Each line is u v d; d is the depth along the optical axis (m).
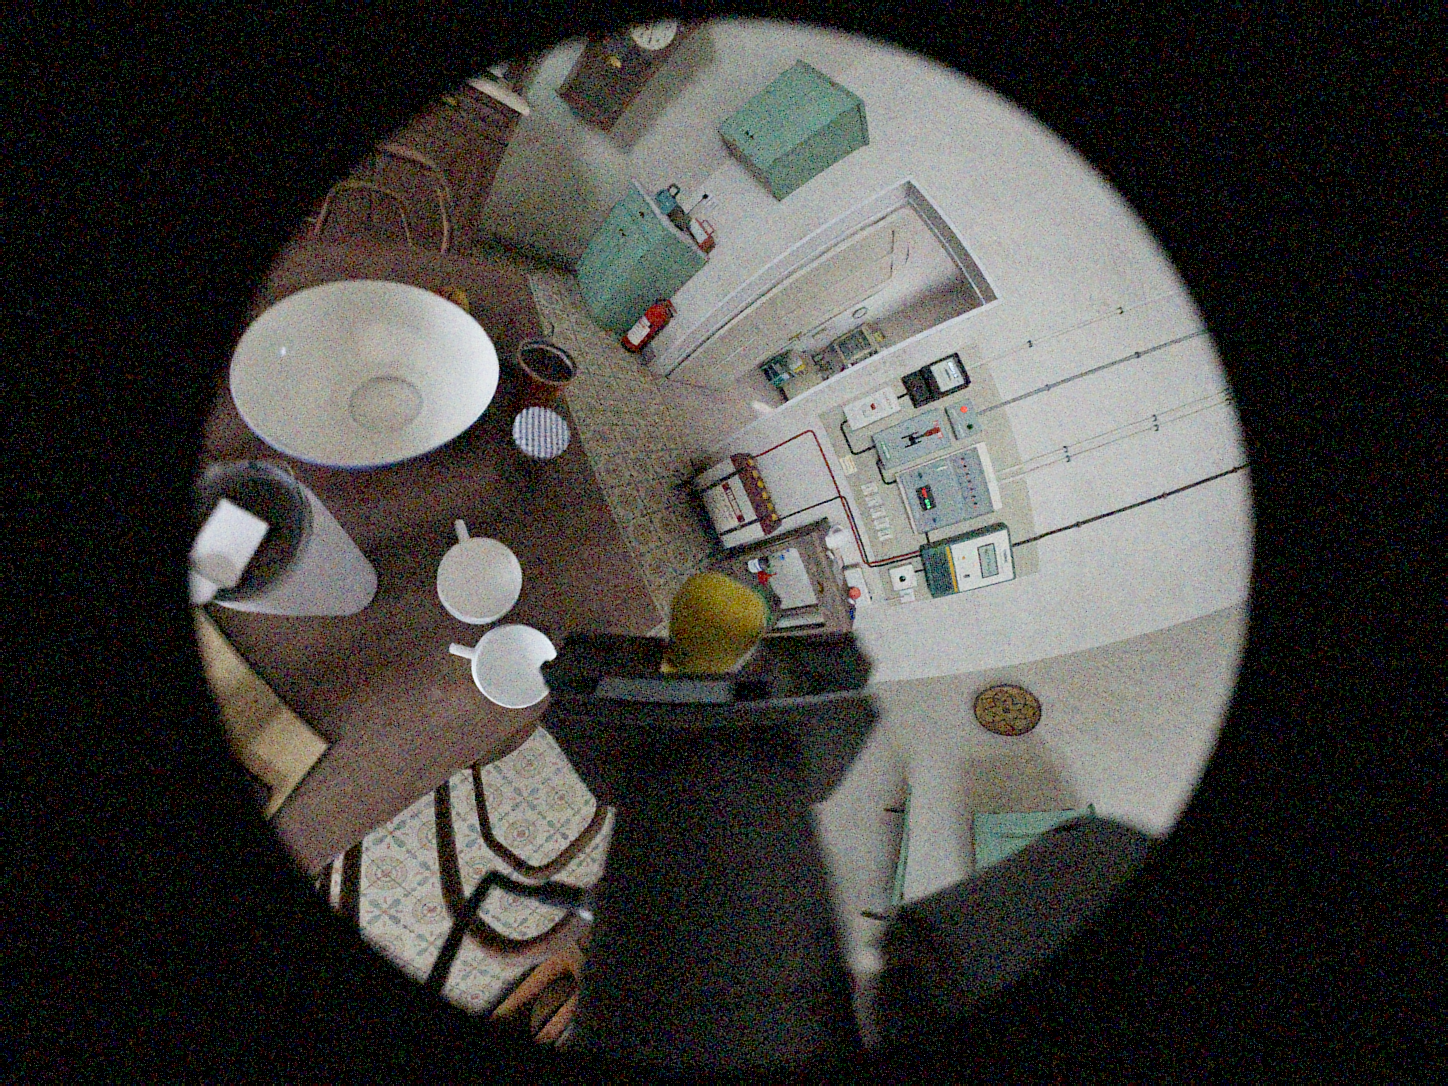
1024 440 0.846
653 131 0.615
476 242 0.805
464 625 0.238
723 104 0.522
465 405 0.250
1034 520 0.916
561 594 0.348
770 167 0.706
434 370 0.227
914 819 0.744
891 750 1.148
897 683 1.587
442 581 0.226
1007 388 0.814
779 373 4.338
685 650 0.155
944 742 1.009
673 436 1.860
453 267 0.253
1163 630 0.497
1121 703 0.492
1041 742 0.668
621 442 1.466
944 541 1.168
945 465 1.005
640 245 1.061
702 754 0.057
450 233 0.247
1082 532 0.770
